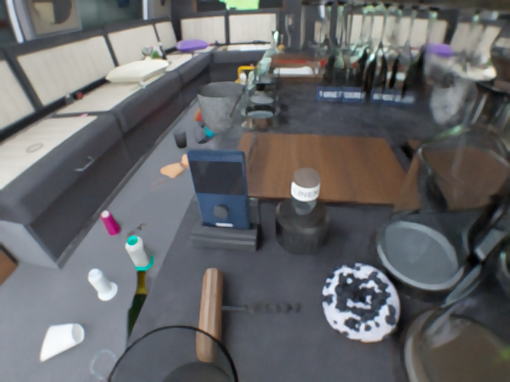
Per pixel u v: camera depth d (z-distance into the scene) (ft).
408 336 0.695
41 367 1.885
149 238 3.192
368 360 0.655
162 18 7.914
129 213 3.590
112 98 4.266
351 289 0.743
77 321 2.259
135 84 4.977
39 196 2.358
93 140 3.162
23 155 2.706
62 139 2.982
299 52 4.758
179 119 6.232
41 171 2.415
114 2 6.016
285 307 0.808
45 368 1.881
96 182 3.411
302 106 2.292
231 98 4.002
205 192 0.922
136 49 6.542
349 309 0.698
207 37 8.883
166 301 0.845
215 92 4.765
